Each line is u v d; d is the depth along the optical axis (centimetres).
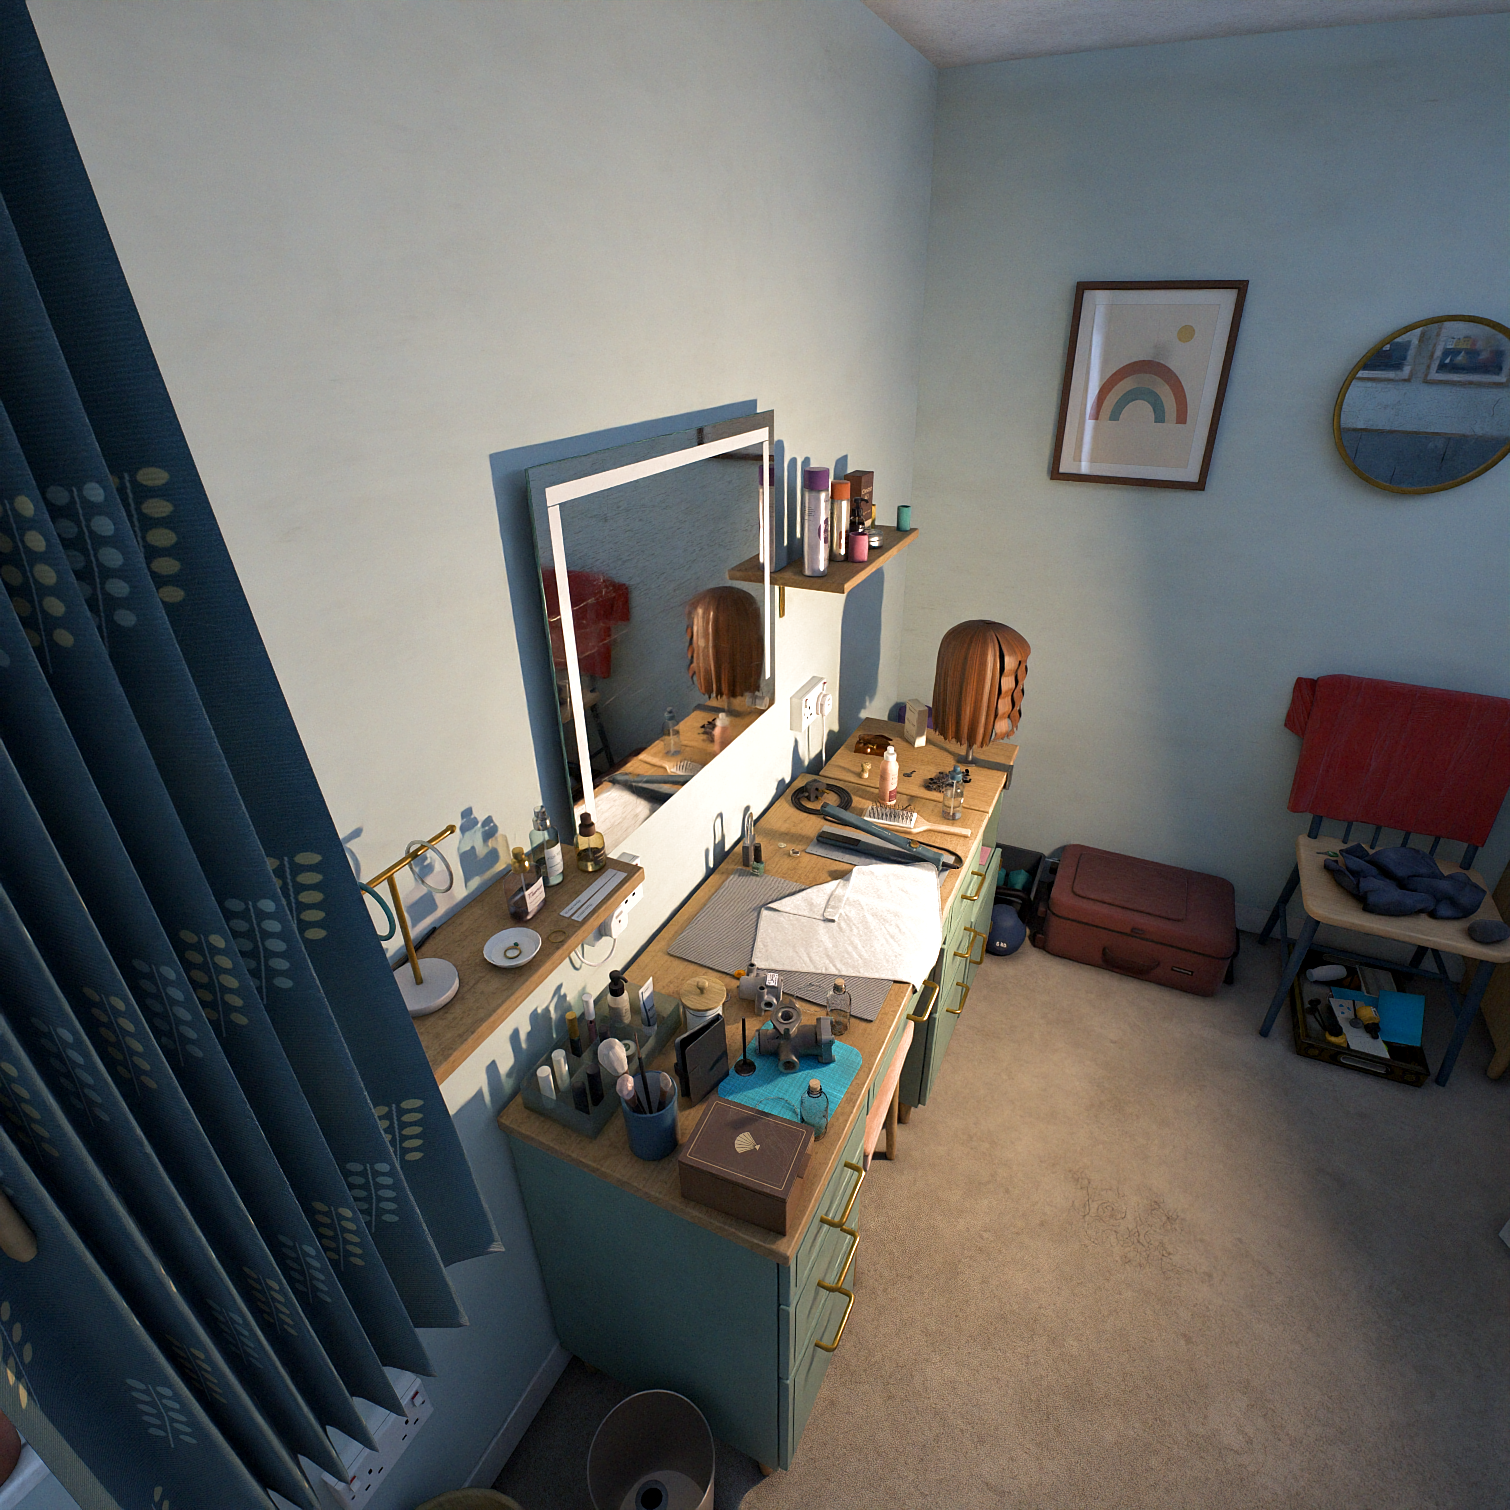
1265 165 186.4
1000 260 218.5
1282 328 198.1
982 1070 220.6
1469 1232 176.8
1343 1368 154.4
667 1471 143.0
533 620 109.9
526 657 110.0
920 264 222.5
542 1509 138.5
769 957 150.1
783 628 186.3
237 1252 65.7
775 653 184.9
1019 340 224.8
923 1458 144.3
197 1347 60.5
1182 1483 139.6
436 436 89.5
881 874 171.9
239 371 69.3
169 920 58.2
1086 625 249.6
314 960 71.6
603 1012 139.5
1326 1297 166.2
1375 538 207.8
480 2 82.7
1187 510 224.4
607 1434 130.2
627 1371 144.2
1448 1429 144.4
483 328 92.3
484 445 96.0
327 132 71.6
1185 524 226.1
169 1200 56.8
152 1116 59.1
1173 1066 220.1
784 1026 125.7
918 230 215.8
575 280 104.0
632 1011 139.6
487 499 98.1
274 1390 69.3
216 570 54.9
